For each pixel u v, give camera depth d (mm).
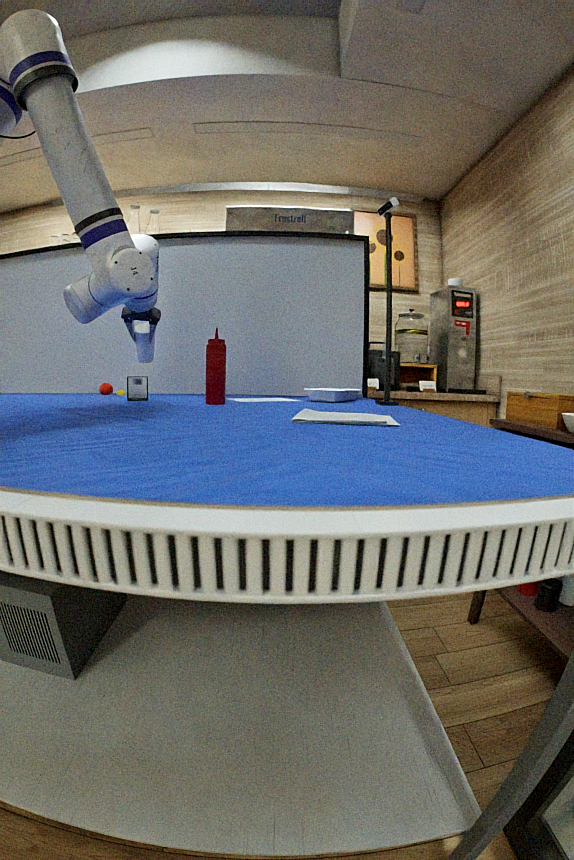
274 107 1326
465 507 202
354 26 831
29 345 1433
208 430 477
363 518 190
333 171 1903
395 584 177
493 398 1602
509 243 1441
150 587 175
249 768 483
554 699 278
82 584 172
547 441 883
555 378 1209
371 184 2027
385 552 178
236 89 1194
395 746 525
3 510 167
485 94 1067
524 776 274
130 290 607
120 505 194
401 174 1864
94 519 171
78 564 172
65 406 797
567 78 809
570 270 1071
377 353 1716
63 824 397
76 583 172
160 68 1075
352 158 1744
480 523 177
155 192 2062
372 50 940
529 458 323
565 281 1107
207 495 214
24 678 599
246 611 1006
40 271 1393
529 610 906
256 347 1467
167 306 1436
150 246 741
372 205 2134
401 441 422
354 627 933
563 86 845
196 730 563
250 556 173
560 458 320
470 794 390
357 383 1494
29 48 349
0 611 612
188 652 803
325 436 450
